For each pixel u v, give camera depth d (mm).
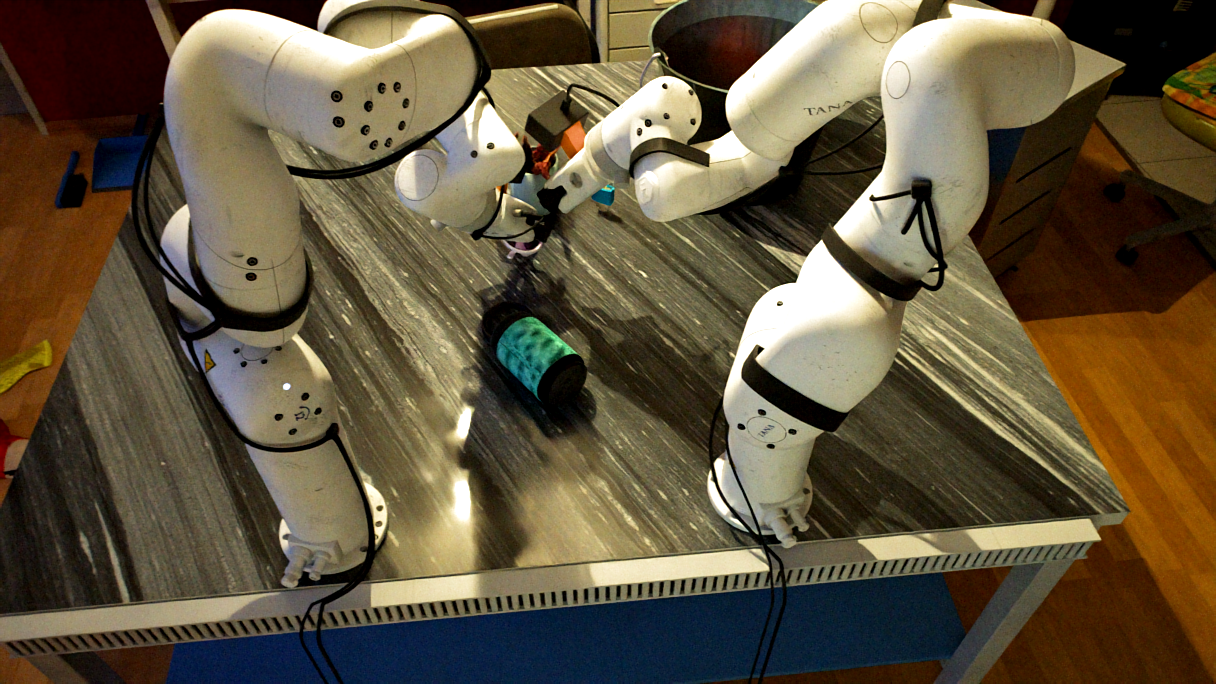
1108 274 2410
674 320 1269
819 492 1068
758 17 1468
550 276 1336
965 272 1329
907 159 649
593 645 1475
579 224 1419
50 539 1038
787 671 1441
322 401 836
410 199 1014
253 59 653
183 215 782
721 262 1352
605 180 1055
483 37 1786
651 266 1348
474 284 1326
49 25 2689
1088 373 2170
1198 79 2155
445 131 1006
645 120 936
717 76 1529
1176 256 2456
